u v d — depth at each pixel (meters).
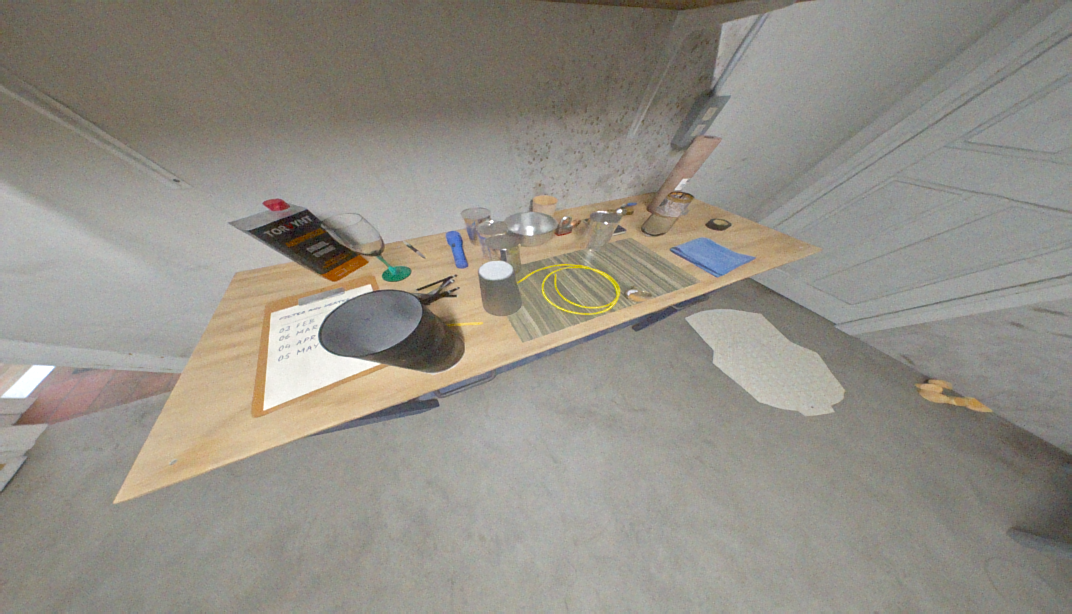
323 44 0.288
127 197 0.350
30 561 0.716
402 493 0.824
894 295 1.100
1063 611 0.643
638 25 0.384
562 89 0.430
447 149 0.452
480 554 0.722
